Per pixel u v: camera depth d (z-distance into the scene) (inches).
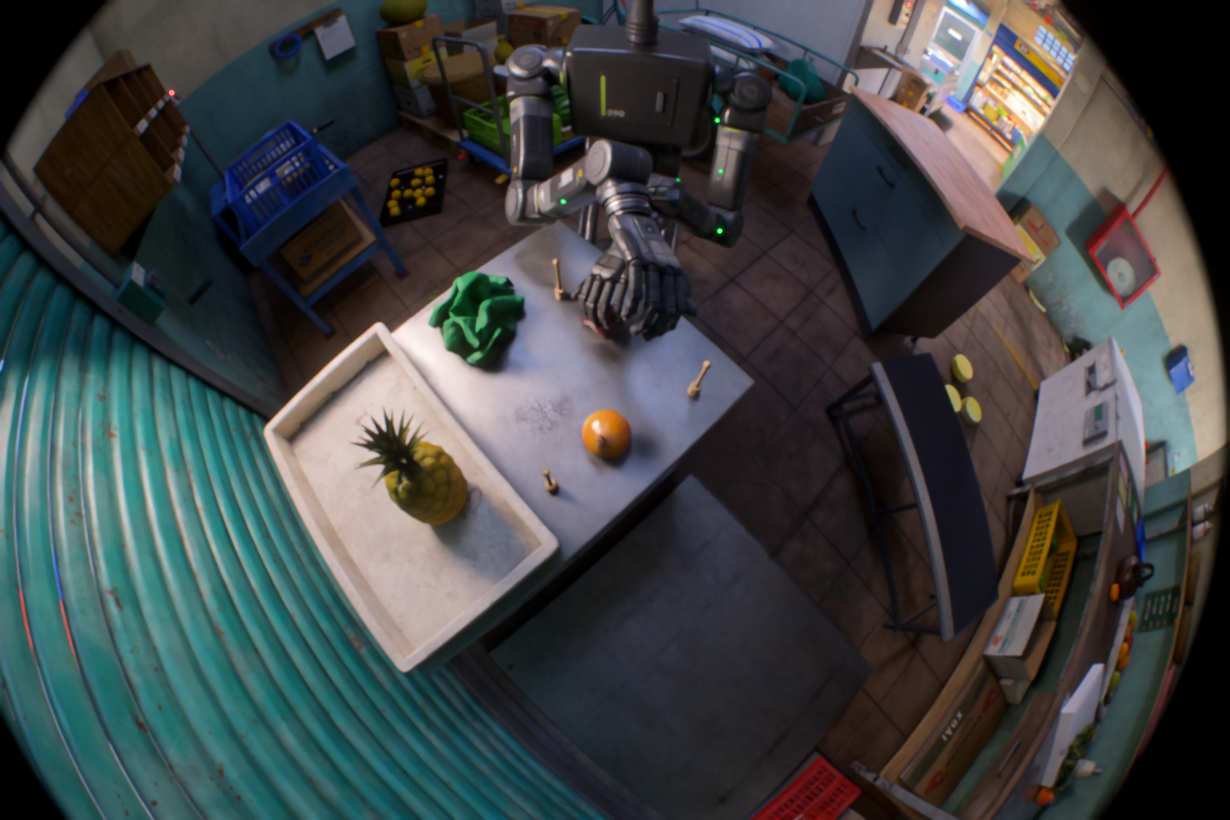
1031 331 65.91
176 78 27.46
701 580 51.13
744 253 69.42
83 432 11.42
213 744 9.60
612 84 23.38
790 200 75.14
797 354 62.47
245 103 49.52
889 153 42.71
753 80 20.89
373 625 20.95
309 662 22.20
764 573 51.66
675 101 24.12
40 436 6.84
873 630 48.02
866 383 47.53
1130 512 17.62
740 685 45.58
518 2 62.63
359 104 74.75
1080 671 13.30
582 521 25.73
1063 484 39.03
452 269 69.32
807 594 50.63
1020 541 41.54
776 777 39.70
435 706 31.97
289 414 25.69
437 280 68.59
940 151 38.01
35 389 6.74
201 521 21.03
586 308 26.46
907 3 32.16
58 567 5.97
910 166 39.05
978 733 30.42
